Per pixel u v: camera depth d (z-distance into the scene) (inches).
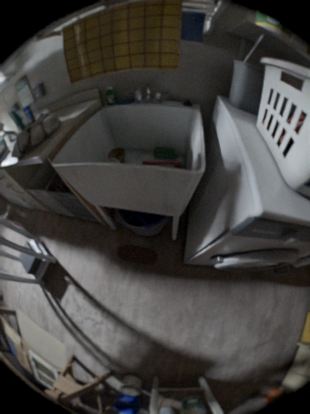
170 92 23.99
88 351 25.36
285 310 31.83
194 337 31.12
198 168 16.98
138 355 27.29
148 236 46.13
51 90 18.74
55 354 20.19
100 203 26.68
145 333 31.66
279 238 11.77
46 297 32.58
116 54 7.96
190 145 29.20
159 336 31.34
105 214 35.28
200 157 16.55
